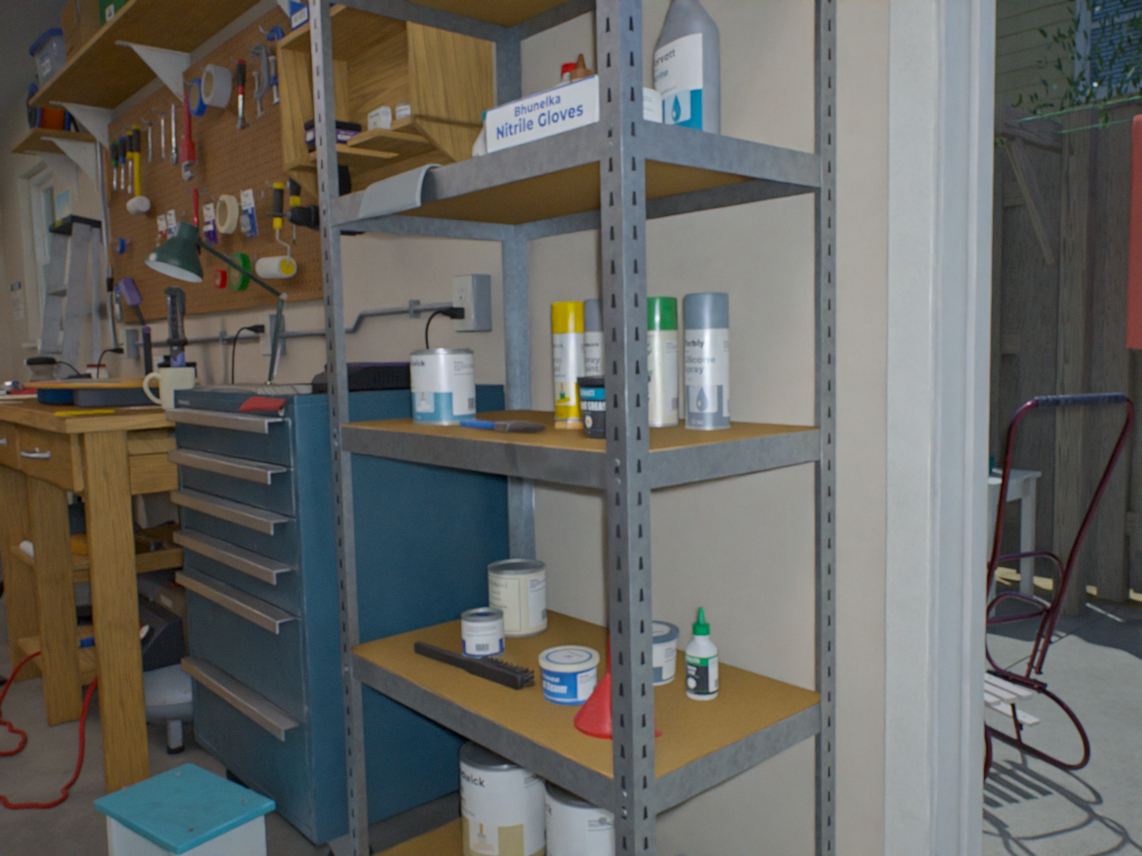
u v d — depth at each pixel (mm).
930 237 1202
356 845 1660
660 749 1201
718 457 1166
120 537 2111
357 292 2383
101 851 1928
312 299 2526
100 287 4148
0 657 3207
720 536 1527
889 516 1277
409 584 1792
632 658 1079
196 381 2511
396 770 1794
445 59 1807
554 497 1845
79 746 2274
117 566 2110
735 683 1428
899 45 1213
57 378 3756
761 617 1476
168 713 2372
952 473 1254
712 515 1537
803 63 1340
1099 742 2330
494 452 1254
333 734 1701
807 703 1342
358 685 1672
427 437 1379
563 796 1520
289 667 1723
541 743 1230
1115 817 1966
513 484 1882
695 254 1521
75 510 3560
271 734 1815
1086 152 3223
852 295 1309
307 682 1668
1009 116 3003
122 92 3559
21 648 2953
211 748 2087
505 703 1369
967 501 1276
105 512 2088
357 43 2162
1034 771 2183
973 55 1223
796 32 1344
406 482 1776
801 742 1436
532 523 1883
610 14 1022
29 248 5286
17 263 5405
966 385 1265
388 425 1546
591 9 1636
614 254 1047
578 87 1124
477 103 1862
